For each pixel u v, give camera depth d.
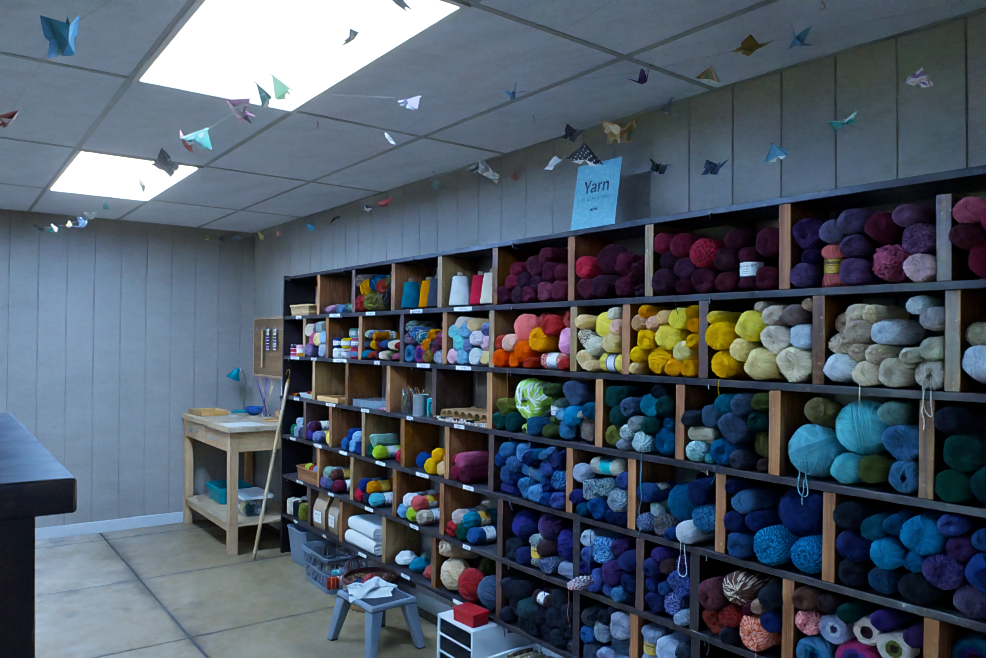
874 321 1.999
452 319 3.653
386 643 3.697
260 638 3.730
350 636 3.778
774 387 2.226
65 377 5.565
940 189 1.968
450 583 3.620
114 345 5.770
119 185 4.429
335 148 3.579
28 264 5.414
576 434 2.958
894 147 2.184
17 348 5.372
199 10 2.053
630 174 3.015
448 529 3.599
